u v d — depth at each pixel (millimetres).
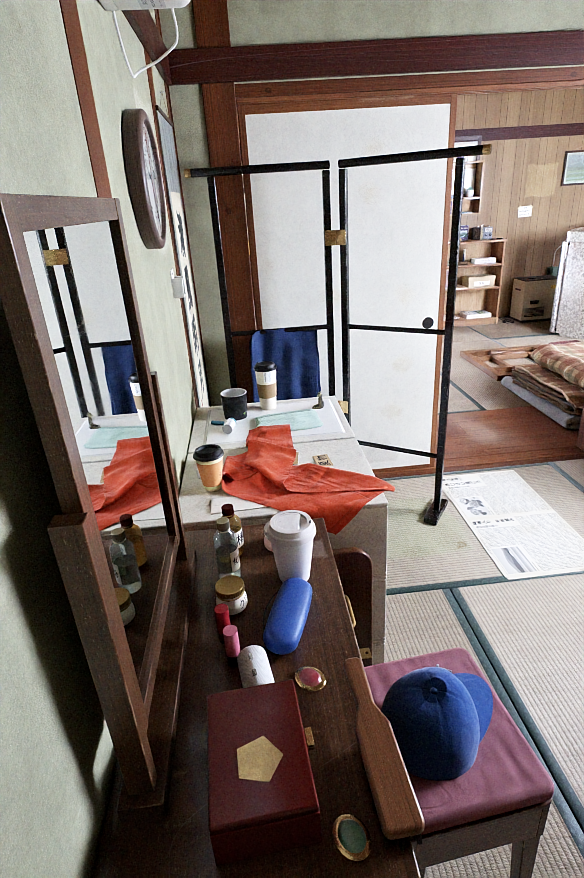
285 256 2335
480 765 954
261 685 705
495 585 1986
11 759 436
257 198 2227
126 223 1068
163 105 1849
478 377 4171
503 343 5028
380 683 1127
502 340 5128
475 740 949
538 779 926
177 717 738
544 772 937
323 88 2053
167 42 1950
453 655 1183
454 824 887
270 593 967
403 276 2420
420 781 935
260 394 1875
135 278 1106
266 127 2122
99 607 504
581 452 2906
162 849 592
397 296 2455
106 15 1062
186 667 823
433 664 1164
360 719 682
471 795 908
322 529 1144
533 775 932
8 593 456
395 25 1994
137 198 1127
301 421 1749
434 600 1931
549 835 1213
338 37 1993
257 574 1019
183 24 1932
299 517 966
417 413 2717
